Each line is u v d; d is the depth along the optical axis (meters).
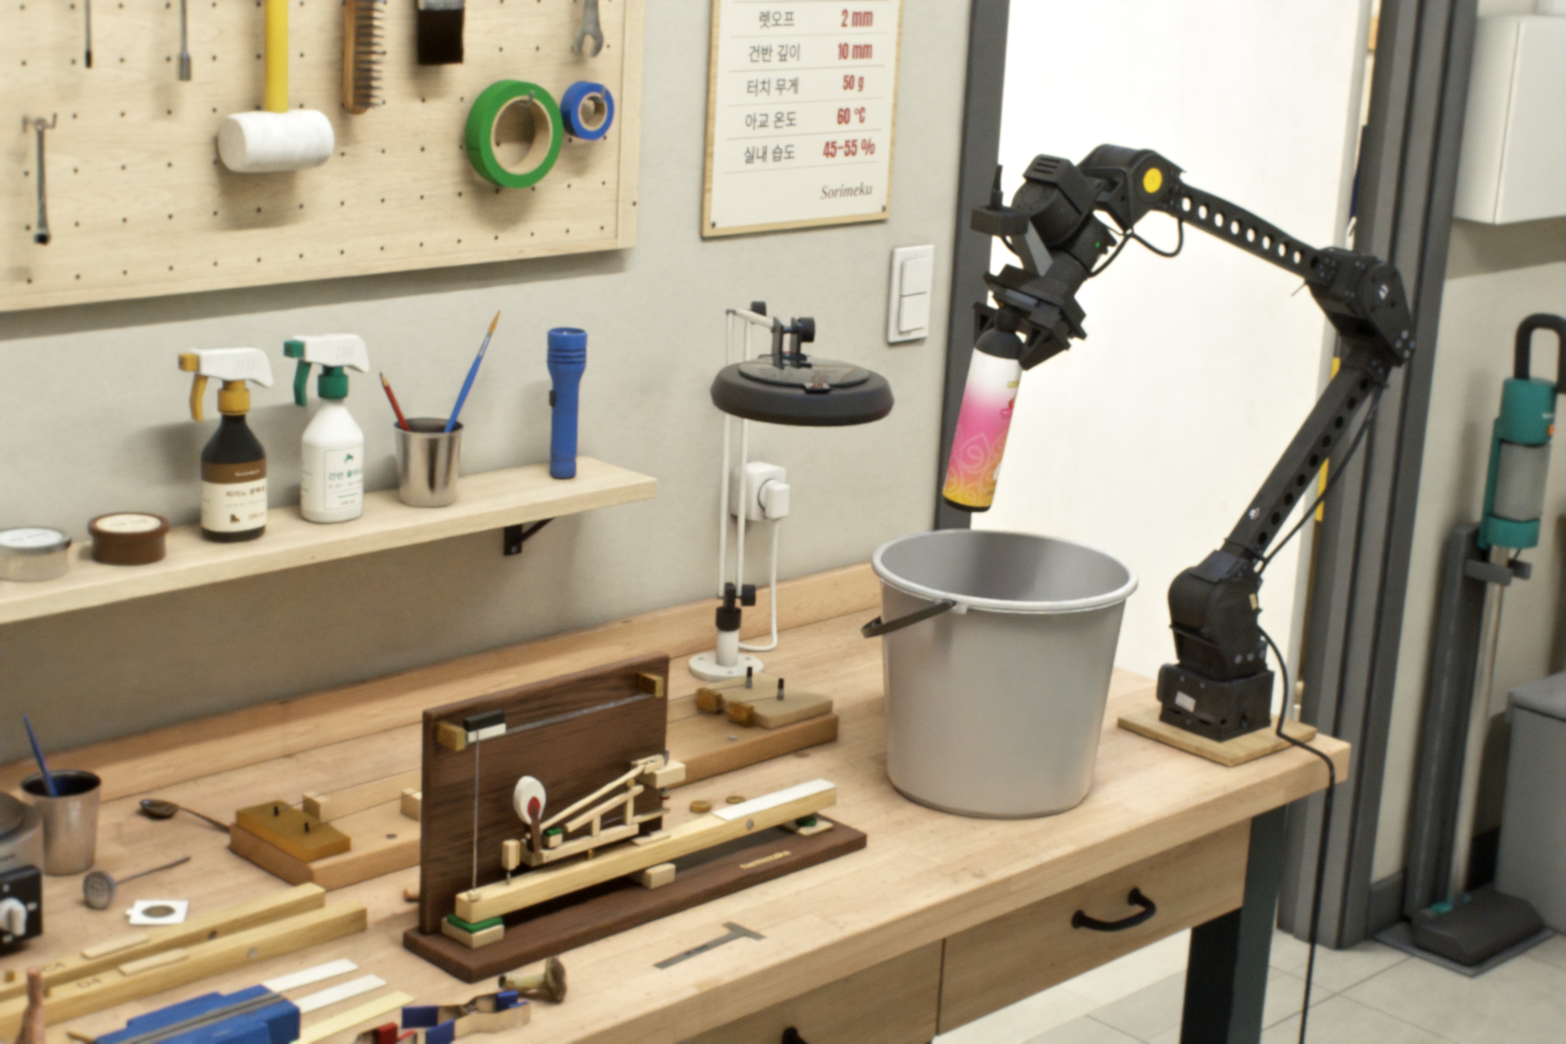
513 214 2.754
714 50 2.926
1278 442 4.305
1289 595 4.335
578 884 2.325
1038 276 2.583
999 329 2.577
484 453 2.828
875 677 3.060
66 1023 2.098
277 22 2.446
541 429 2.879
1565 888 4.540
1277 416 4.298
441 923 2.266
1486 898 4.562
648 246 2.932
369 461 2.718
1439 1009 4.238
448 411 2.779
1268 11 4.192
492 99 2.650
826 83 3.067
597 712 2.344
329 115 2.558
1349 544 4.278
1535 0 4.203
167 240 2.459
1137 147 4.421
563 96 2.743
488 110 2.649
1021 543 2.801
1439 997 4.283
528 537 2.864
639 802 2.410
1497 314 4.347
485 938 2.246
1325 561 4.332
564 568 2.952
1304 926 4.462
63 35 2.334
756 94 2.989
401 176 2.638
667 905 2.359
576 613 2.982
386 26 2.583
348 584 2.735
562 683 2.305
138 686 2.575
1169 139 4.371
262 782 2.632
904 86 3.175
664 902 2.357
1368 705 4.331
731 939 2.320
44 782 2.331
